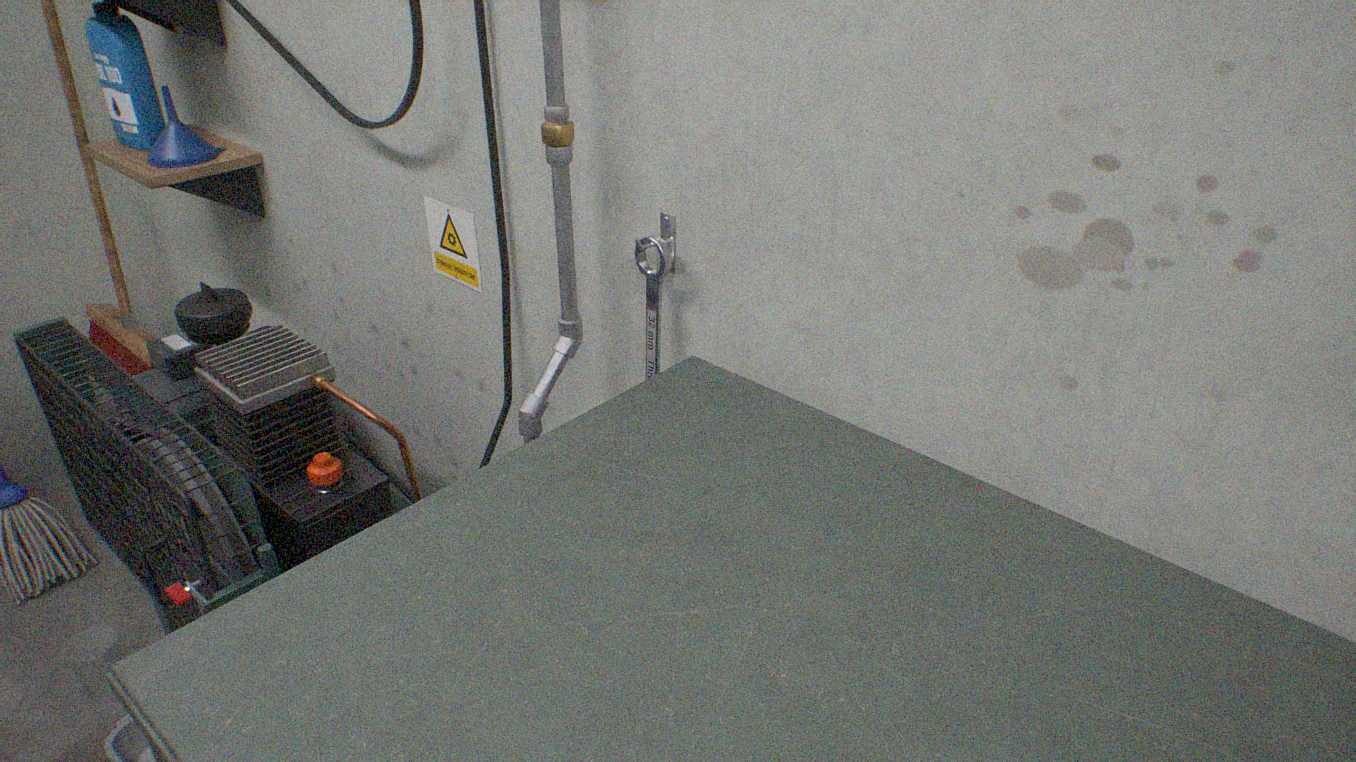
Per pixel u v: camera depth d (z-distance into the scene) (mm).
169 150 1628
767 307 1004
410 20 1248
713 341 1082
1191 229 689
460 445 1608
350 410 1874
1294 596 738
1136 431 776
